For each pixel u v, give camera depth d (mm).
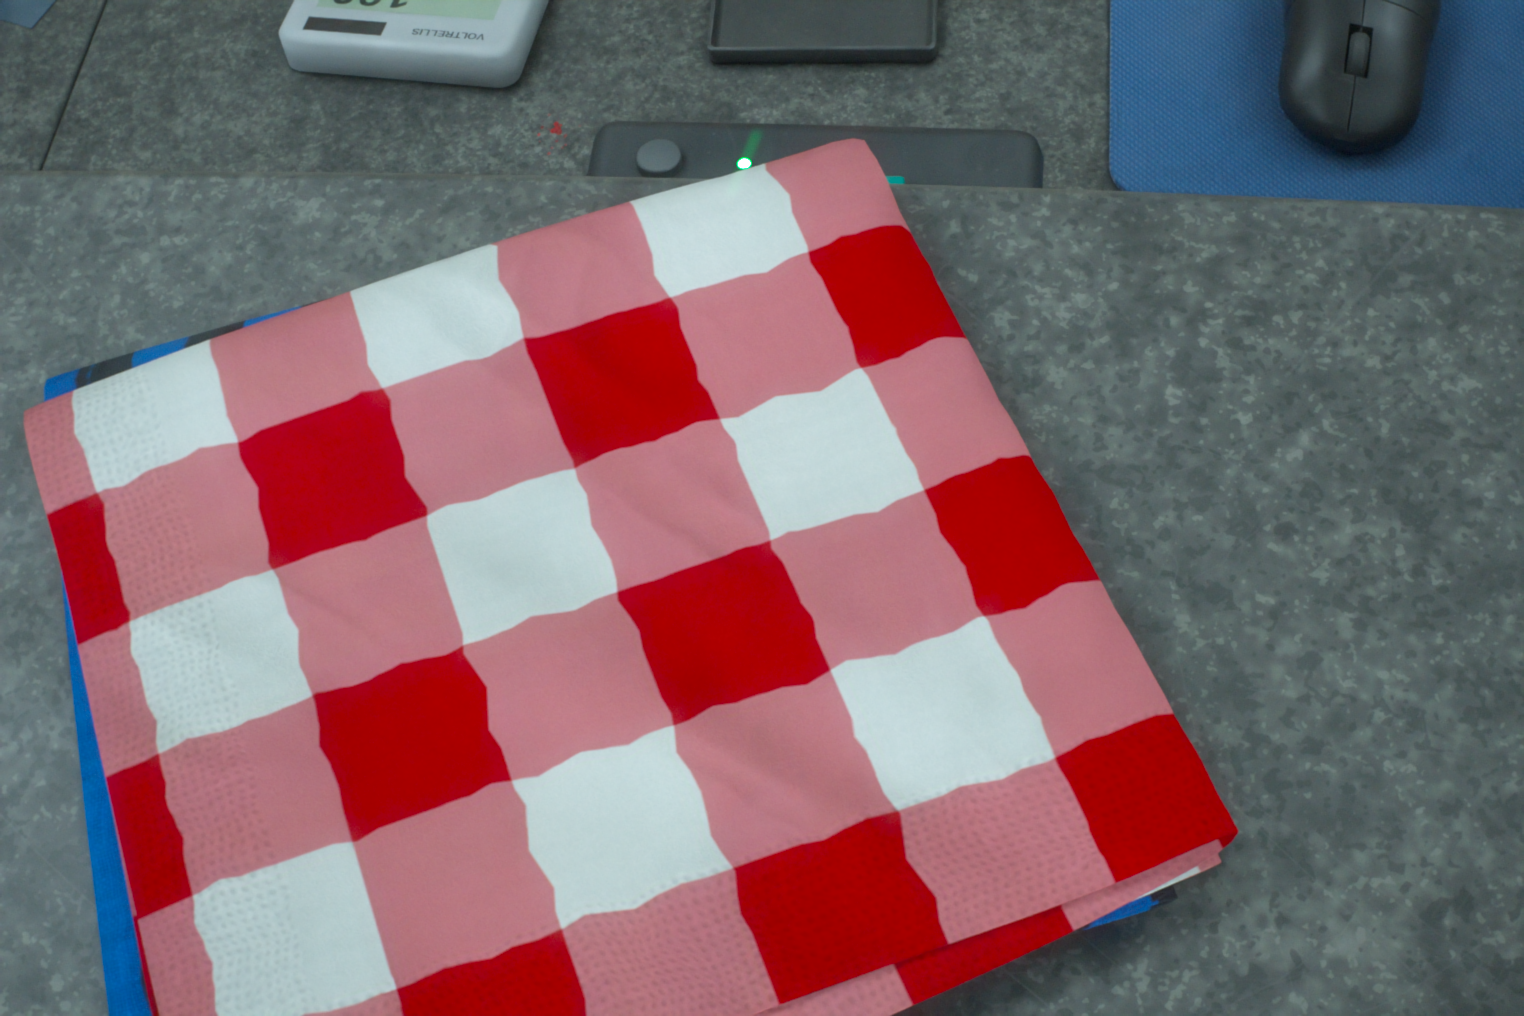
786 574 337
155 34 903
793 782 317
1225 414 357
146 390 357
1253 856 315
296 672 333
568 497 347
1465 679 327
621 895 310
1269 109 829
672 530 343
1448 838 314
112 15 912
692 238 368
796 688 326
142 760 328
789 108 850
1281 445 353
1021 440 345
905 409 350
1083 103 841
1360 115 797
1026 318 371
